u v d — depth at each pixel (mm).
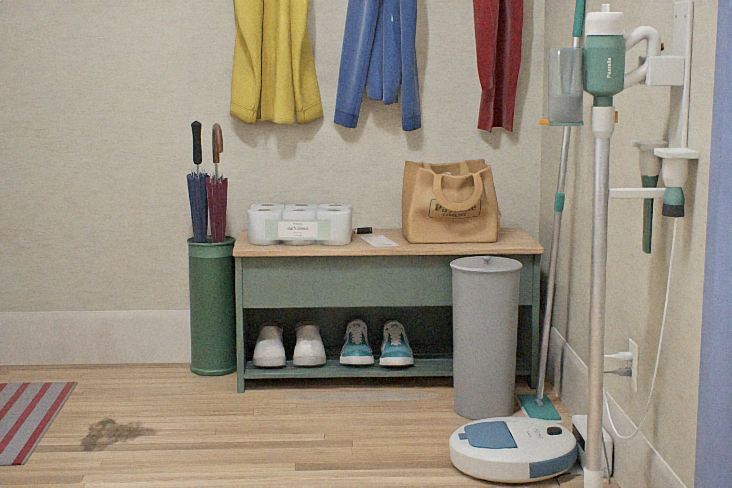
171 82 3943
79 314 4057
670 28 2587
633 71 2487
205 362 3928
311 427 3429
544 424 3183
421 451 3234
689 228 2467
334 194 4032
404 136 4009
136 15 3900
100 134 3962
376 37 3822
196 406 3620
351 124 3918
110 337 4068
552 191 3853
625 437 2787
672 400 2594
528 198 4065
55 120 3947
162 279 4056
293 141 3995
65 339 4062
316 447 3267
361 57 3827
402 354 3780
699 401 2415
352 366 3829
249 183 4013
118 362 4085
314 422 3472
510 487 2981
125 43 3914
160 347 4082
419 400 3679
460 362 3490
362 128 3998
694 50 2428
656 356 2711
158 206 4012
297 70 3822
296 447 3265
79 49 3911
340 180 4025
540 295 4069
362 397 3707
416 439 3328
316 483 3007
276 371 3770
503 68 3940
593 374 2590
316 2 3919
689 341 2474
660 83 2454
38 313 4052
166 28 3912
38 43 3902
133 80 3936
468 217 3739
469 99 3997
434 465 3131
